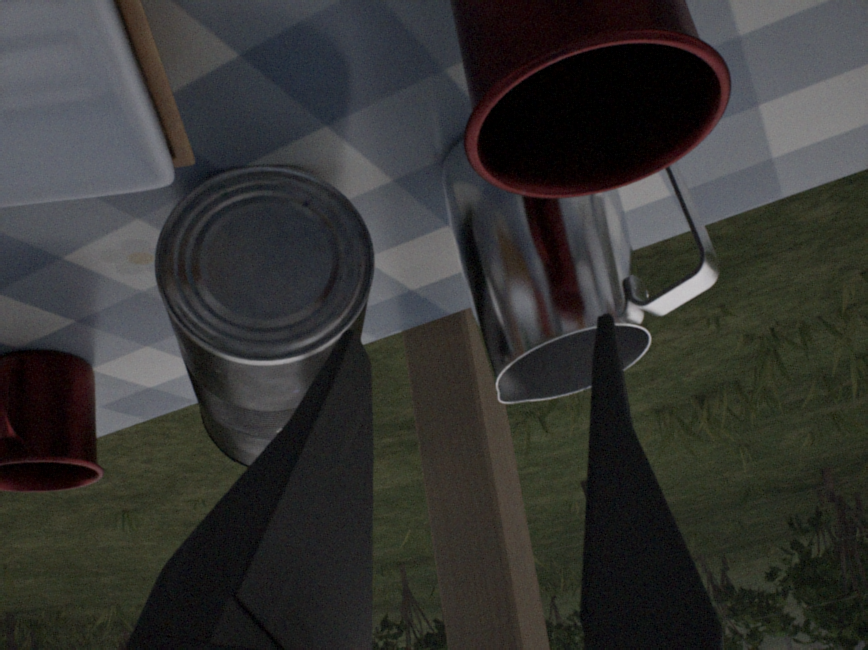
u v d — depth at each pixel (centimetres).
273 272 38.3
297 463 17.3
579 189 31.1
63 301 49.9
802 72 39.3
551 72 32.8
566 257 36.3
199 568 15.9
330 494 18.5
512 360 36.5
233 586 15.4
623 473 14.6
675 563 13.1
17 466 58.7
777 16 35.2
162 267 37.6
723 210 51.9
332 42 33.2
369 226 47.3
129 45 26.7
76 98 30.0
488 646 89.9
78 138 31.3
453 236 41.1
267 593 16.2
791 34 36.5
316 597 17.9
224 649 14.4
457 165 40.2
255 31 31.9
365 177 42.7
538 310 36.0
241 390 40.4
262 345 36.7
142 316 53.5
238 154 39.1
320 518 18.1
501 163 29.8
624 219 39.3
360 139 39.6
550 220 36.9
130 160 31.6
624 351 41.1
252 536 16.1
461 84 36.9
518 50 24.9
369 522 20.2
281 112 36.8
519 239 37.0
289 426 18.0
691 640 12.1
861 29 36.7
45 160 31.2
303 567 17.4
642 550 13.4
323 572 18.2
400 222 47.5
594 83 32.3
